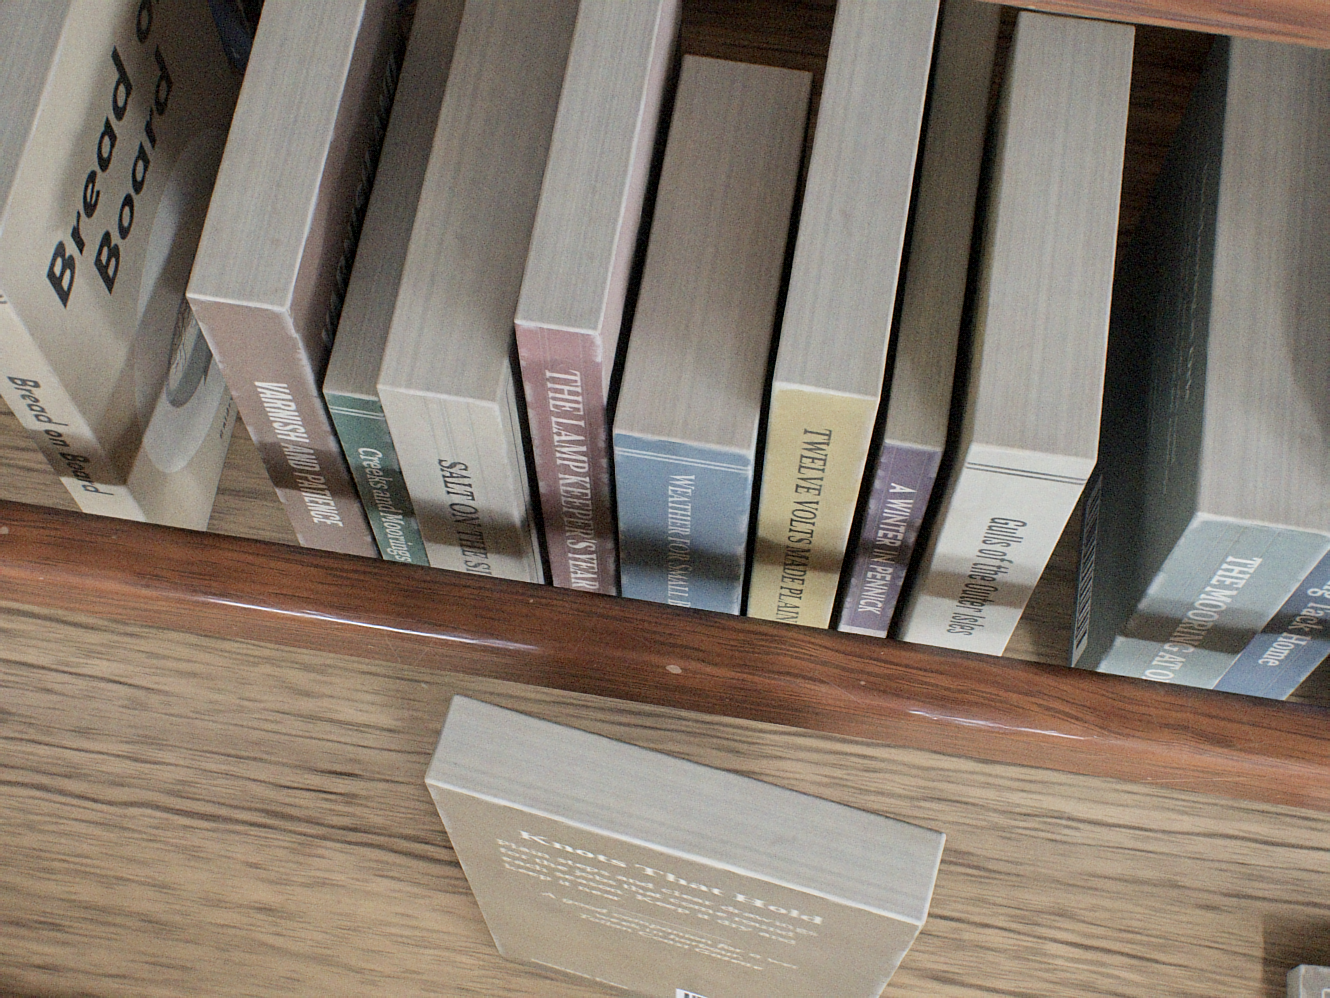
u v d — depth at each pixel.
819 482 0.554
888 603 0.651
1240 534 0.525
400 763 0.690
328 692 0.699
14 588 0.582
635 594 0.640
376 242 0.561
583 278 0.498
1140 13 0.181
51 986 0.665
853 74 0.533
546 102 0.546
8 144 0.512
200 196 0.654
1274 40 0.182
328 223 0.538
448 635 0.564
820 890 0.446
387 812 0.684
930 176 0.567
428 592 0.566
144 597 0.571
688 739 0.693
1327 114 0.559
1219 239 0.546
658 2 0.526
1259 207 0.549
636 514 0.577
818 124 0.528
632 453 0.537
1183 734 0.552
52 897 0.675
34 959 0.668
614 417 0.562
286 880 0.676
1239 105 0.560
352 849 0.680
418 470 0.564
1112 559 0.638
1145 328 0.640
